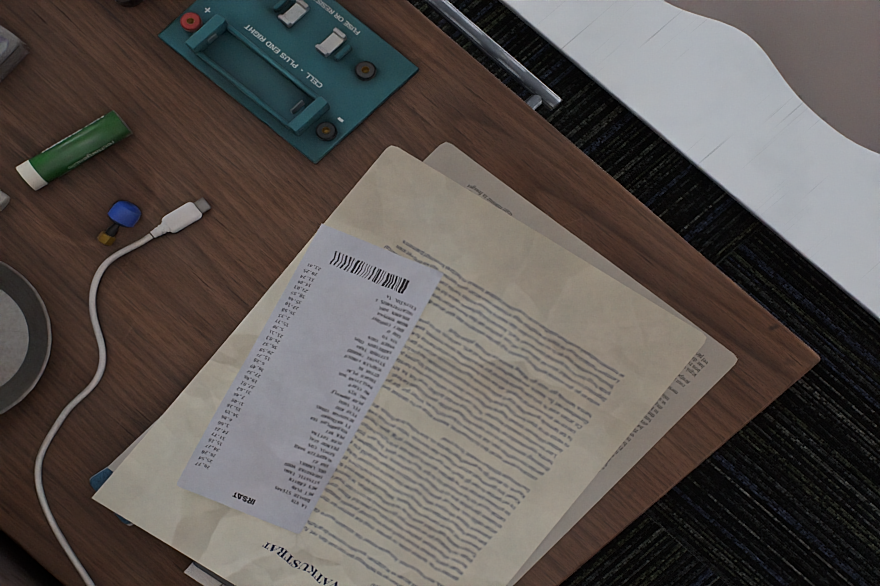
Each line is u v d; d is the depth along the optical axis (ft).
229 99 2.908
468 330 2.886
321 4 2.889
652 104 4.736
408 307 2.886
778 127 4.735
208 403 2.858
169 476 2.818
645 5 4.748
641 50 4.742
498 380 2.885
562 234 2.898
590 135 5.481
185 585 2.872
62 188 2.900
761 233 5.469
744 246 5.467
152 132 2.905
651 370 2.887
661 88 4.738
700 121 4.734
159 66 2.910
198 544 2.818
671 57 4.742
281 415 2.870
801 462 5.438
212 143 2.905
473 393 2.883
